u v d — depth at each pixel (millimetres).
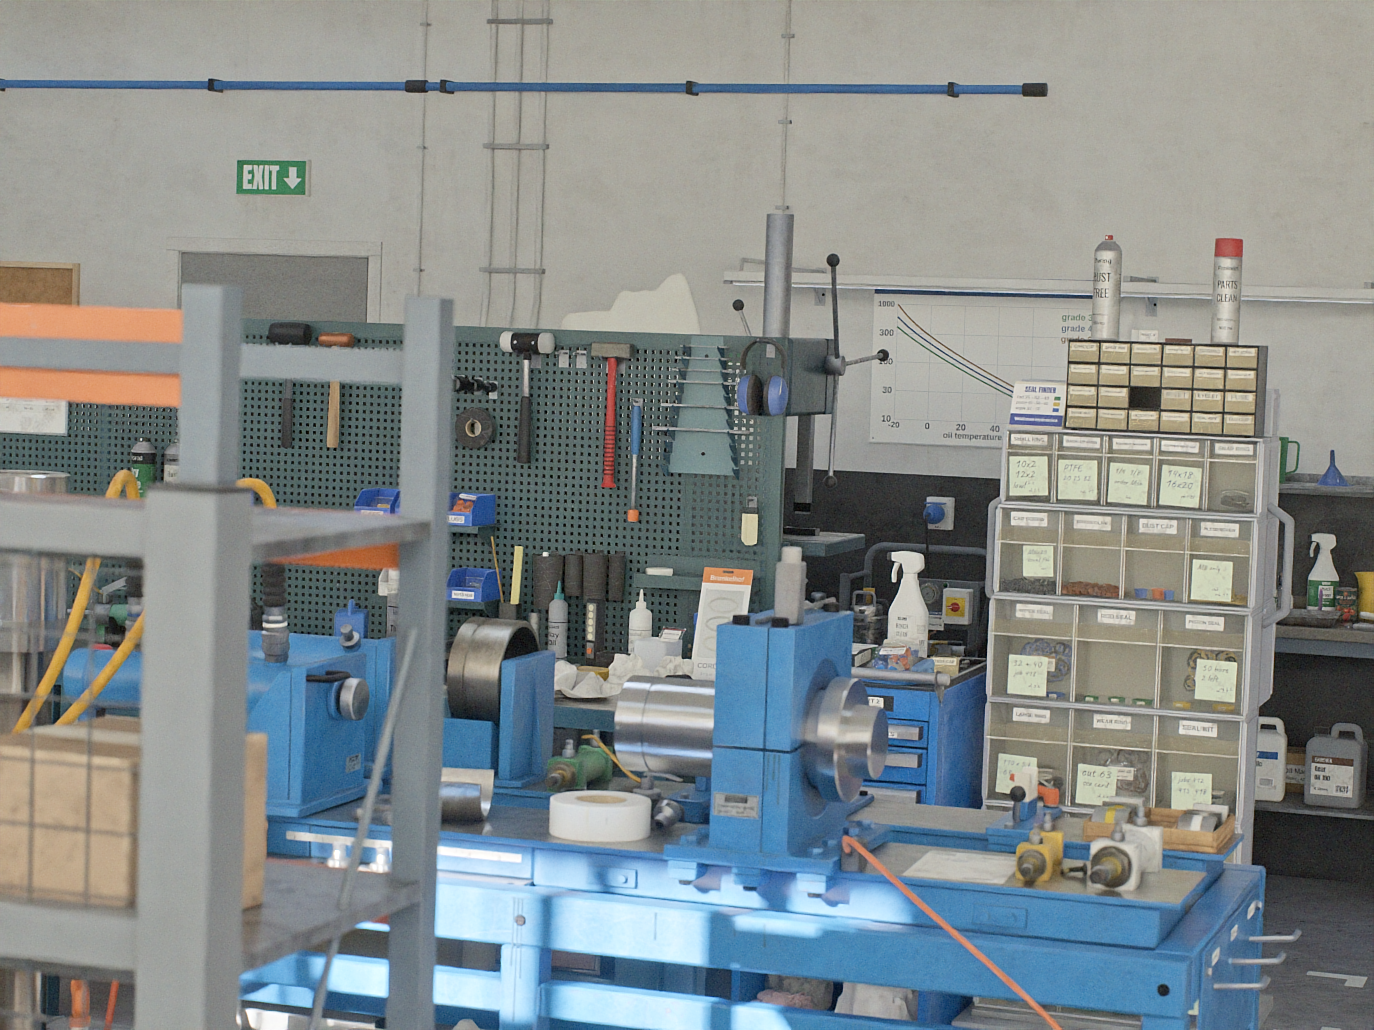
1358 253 9409
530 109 10348
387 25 10517
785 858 4164
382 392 7436
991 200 9805
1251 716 6558
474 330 7341
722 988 7145
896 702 6460
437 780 2598
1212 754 6453
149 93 10857
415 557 2567
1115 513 6728
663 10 10161
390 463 7439
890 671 6412
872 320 9960
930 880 4141
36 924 2179
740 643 4174
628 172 10236
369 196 10577
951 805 6590
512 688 4814
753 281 9604
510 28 10358
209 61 10766
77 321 2709
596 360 7235
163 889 2132
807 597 10096
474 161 10431
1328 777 9064
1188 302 9601
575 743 9993
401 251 10545
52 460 7772
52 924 2175
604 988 4230
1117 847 4105
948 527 9867
